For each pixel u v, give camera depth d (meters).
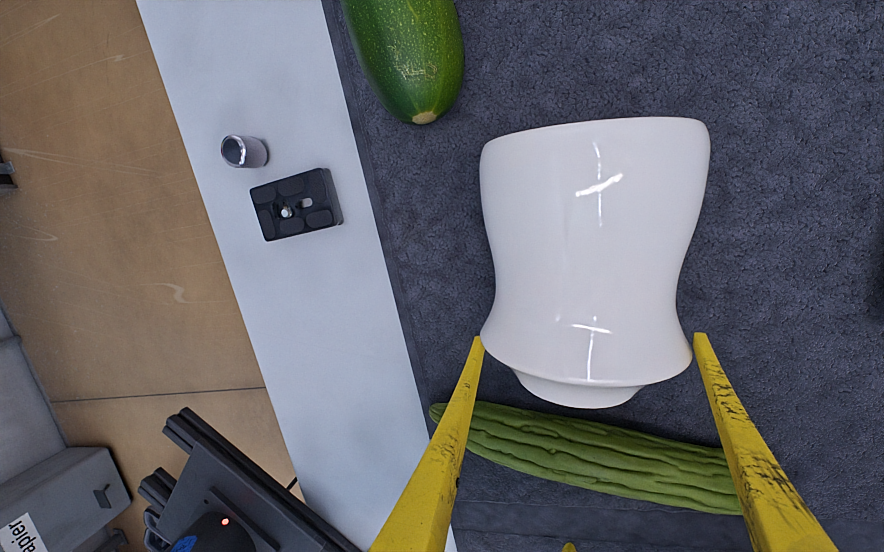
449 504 0.129
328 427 0.295
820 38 0.155
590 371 0.130
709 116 0.173
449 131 0.207
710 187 0.180
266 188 0.243
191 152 0.265
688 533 0.228
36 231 1.457
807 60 0.158
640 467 0.189
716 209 0.181
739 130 0.171
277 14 0.222
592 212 0.116
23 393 1.686
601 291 0.127
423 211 0.223
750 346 0.192
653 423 0.217
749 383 0.197
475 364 0.167
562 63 0.184
